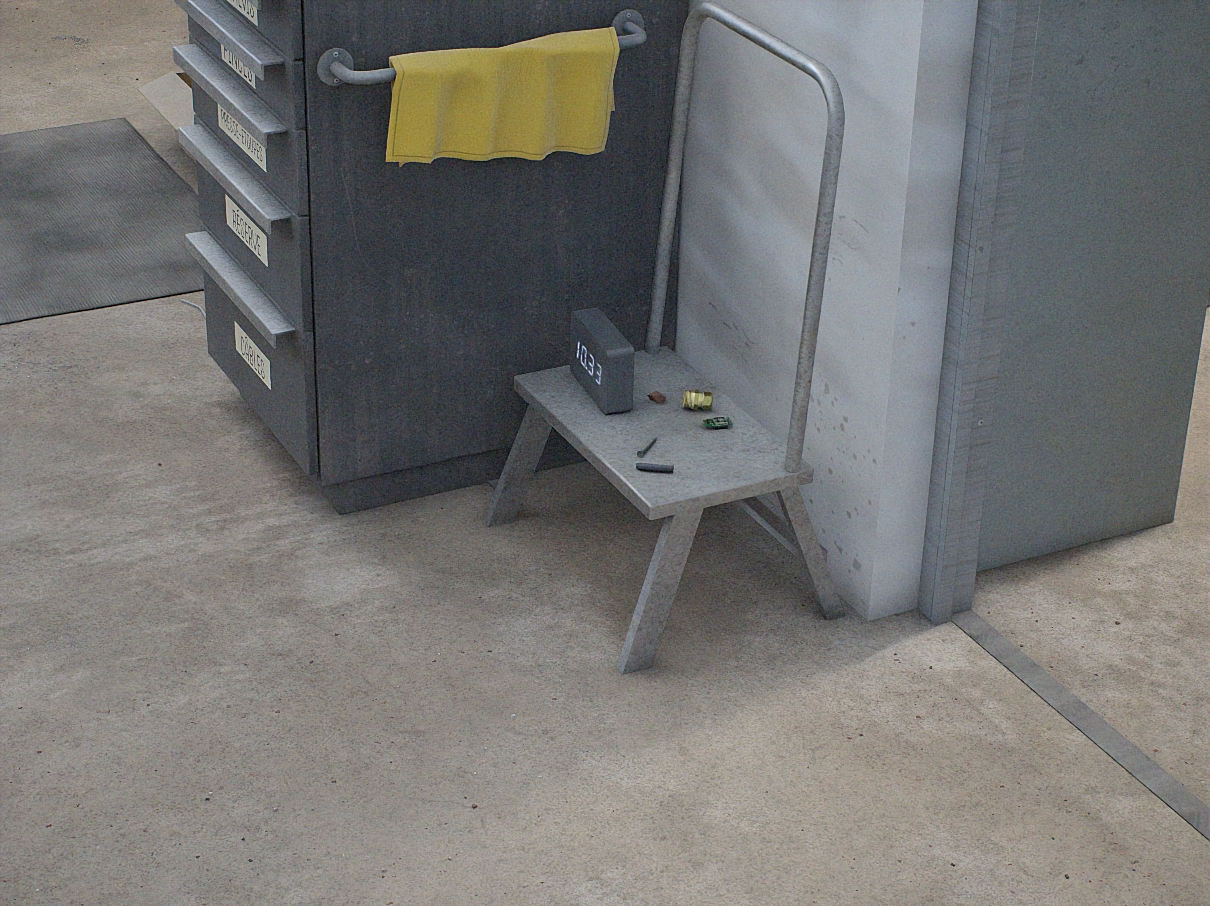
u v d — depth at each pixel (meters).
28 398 3.855
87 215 4.523
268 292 3.481
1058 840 2.889
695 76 3.461
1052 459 3.413
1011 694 3.166
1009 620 3.330
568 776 2.979
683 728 3.078
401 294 3.416
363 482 3.538
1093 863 2.851
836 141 2.998
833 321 3.245
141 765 2.978
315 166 3.266
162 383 3.914
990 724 3.103
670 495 3.128
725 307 3.516
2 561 3.404
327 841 2.852
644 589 3.166
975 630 3.301
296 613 3.300
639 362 3.478
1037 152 3.152
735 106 3.372
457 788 2.951
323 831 2.869
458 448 3.578
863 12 3.029
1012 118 3.003
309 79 3.206
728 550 3.481
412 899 2.760
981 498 3.268
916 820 2.917
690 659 3.222
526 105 3.277
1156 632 3.312
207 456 3.696
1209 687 3.193
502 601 3.341
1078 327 3.324
